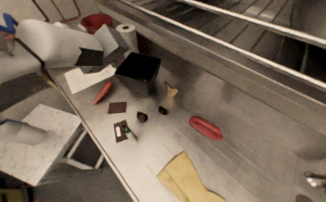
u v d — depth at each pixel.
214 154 0.471
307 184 0.419
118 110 0.570
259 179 0.425
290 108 0.396
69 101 0.596
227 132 0.523
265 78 0.146
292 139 0.445
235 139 0.508
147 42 0.727
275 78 0.166
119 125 0.526
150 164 0.446
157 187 0.405
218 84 0.535
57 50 0.160
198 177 0.412
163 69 0.767
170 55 0.648
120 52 0.294
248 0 0.307
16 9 0.641
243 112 0.532
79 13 0.764
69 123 0.687
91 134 0.500
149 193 0.395
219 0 0.344
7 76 0.115
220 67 0.488
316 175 0.410
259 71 0.174
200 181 0.404
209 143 0.494
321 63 0.188
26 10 0.669
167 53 0.655
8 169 0.548
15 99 0.873
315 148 0.406
